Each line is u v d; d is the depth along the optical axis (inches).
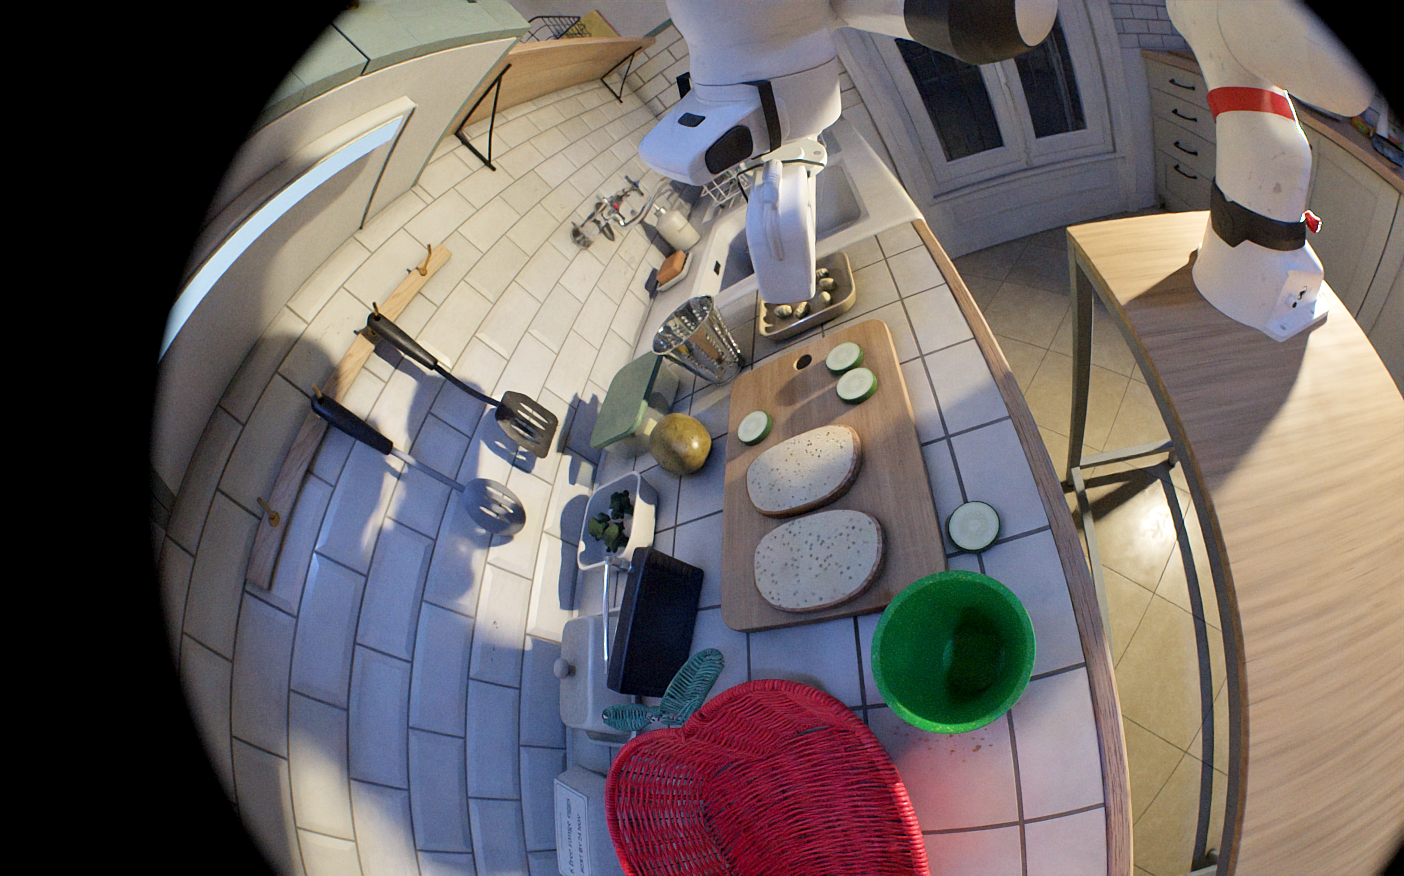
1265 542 8.38
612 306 28.94
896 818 9.19
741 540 15.49
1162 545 35.83
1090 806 7.12
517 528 16.52
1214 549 10.07
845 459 14.23
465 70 6.37
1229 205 8.12
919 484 13.16
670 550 18.12
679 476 20.11
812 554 13.17
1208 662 27.90
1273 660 6.79
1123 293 14.78
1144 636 33.08
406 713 8.96
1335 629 5.55
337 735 5.37
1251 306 10.21
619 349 28.88
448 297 15.16
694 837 10.38
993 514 11.94
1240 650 7.79
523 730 13.97
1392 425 5.27
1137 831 23.29
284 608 5.06
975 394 14.45
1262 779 5.20
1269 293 8.99
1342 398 7.38
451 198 14.42
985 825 8.16
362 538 9.51
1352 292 16.16
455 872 6.62
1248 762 5.84
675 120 6.53
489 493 15.15
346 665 7.14
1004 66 36.69
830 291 21.01
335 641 7.00
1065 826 7.15
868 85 41.44
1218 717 24.58
